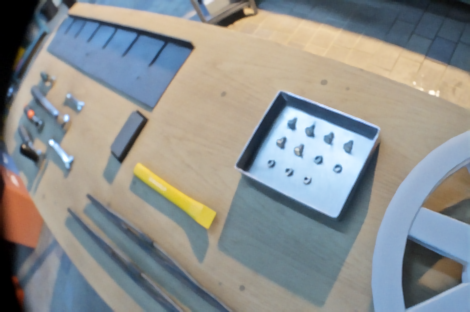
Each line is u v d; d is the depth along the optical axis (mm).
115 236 454
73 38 635
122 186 482
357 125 484
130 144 501
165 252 437
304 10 1925
